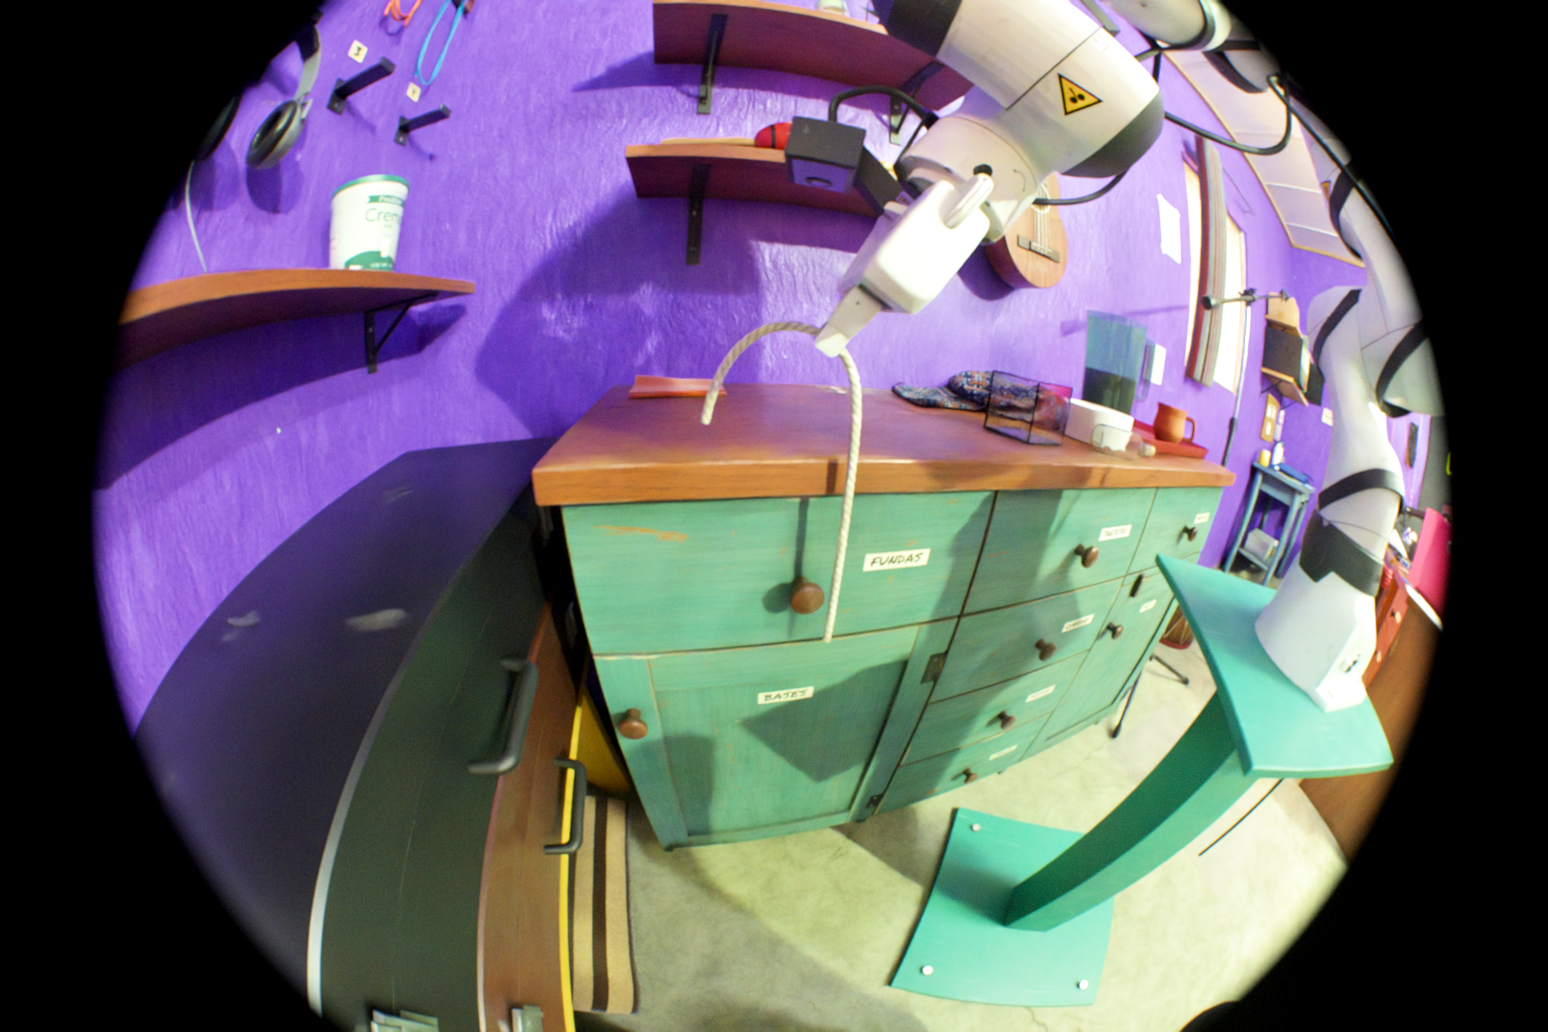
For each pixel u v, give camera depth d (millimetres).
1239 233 797
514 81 380
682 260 624
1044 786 750
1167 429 623
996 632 500
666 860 627
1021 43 84
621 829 647
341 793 82
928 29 103
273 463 241
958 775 690
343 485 386
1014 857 584
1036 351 823
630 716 413
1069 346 835
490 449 510
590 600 356
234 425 169
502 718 274
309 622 160
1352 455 96
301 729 96
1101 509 458
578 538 330
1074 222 696
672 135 517
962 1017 277
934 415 548
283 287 135
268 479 233
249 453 198
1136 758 746
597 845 595
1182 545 582
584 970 347
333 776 86
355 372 390
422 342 560
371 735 117
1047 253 614
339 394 361
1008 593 473
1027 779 780
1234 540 1555
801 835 704
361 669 146
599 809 659
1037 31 73
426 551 263
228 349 137
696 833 596
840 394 650
